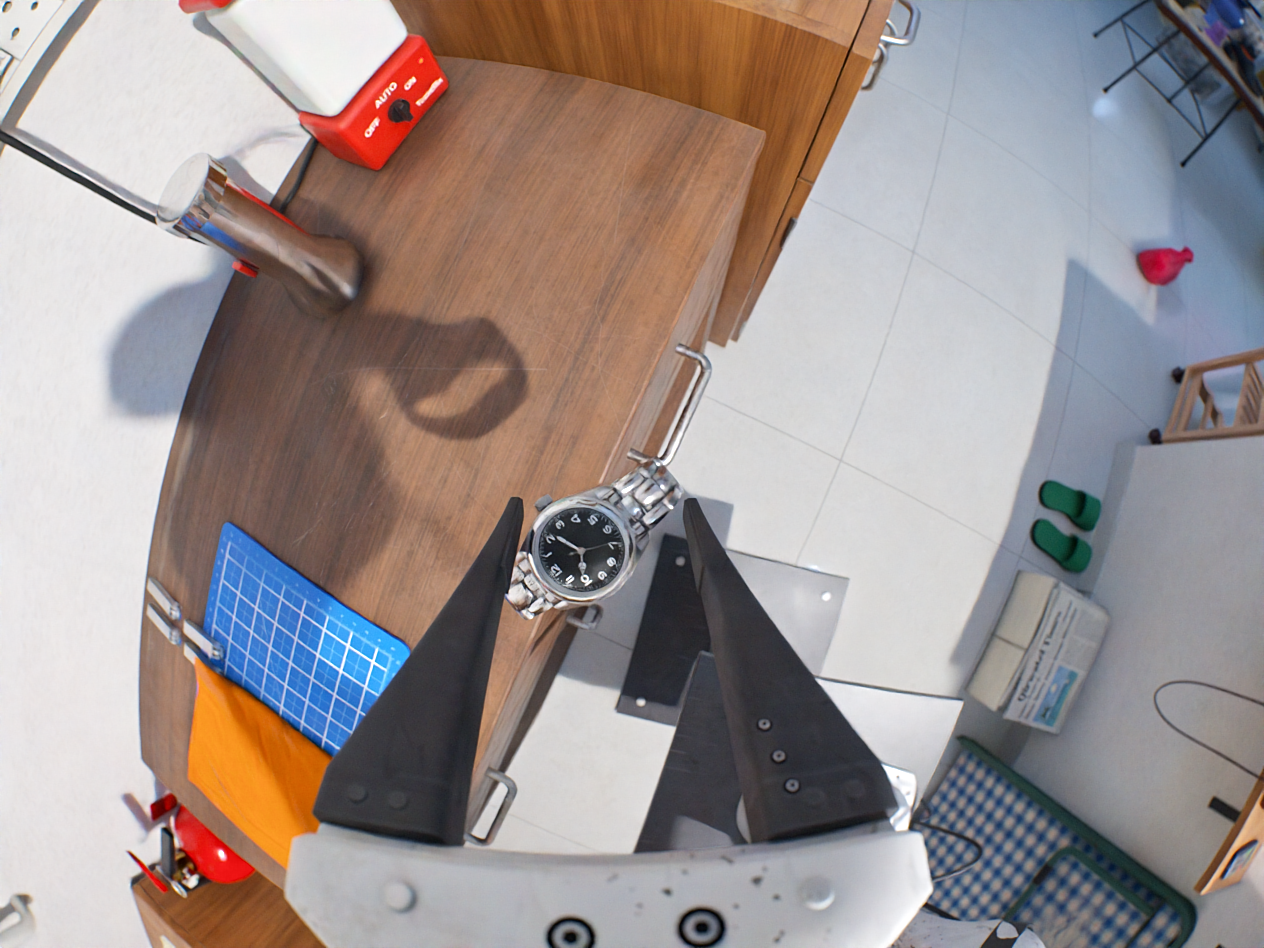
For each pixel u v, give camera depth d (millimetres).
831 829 84
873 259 1136
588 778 1164
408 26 373
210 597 362
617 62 376
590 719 1165
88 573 291
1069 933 455
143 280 270
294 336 362
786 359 1148
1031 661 914
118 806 325
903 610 1124
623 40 342
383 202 359
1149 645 740
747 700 111
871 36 260
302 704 355
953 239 1122
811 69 298
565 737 1169
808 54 284
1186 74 937
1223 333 1032
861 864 68
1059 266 1098
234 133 282
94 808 278
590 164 348
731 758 513
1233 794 316
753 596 145
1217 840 293
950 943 198
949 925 220
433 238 355
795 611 1128
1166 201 1052
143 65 155
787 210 520
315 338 360
